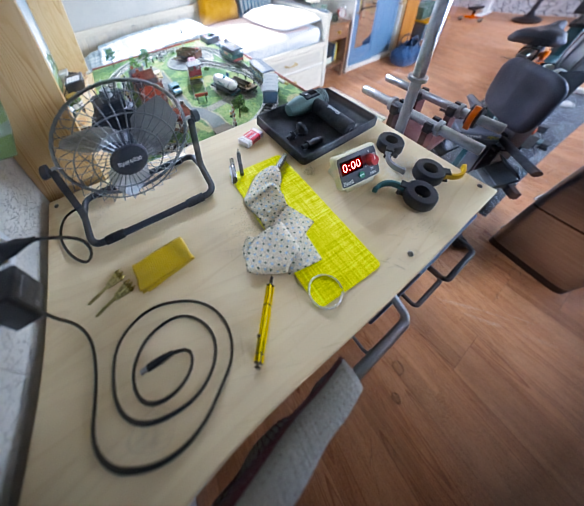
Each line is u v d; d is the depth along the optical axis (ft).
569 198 3.124
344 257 1.386
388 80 2.906
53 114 1.696
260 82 3.779
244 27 7.831
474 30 12.476
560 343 3.154
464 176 1.744
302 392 2.898
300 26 7.303
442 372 2.959
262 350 1.067
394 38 9.867
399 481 2.454
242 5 8.477
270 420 2.746
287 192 1.785
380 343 1.184
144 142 1.383
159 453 0.875
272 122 2.395
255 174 1.937
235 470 2.527
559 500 2.419
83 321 1.206
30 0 3.701
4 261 0.986
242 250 1.482
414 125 2.686
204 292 1.303
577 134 6.023
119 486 0.840
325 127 2.285
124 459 0.874
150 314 1.224
